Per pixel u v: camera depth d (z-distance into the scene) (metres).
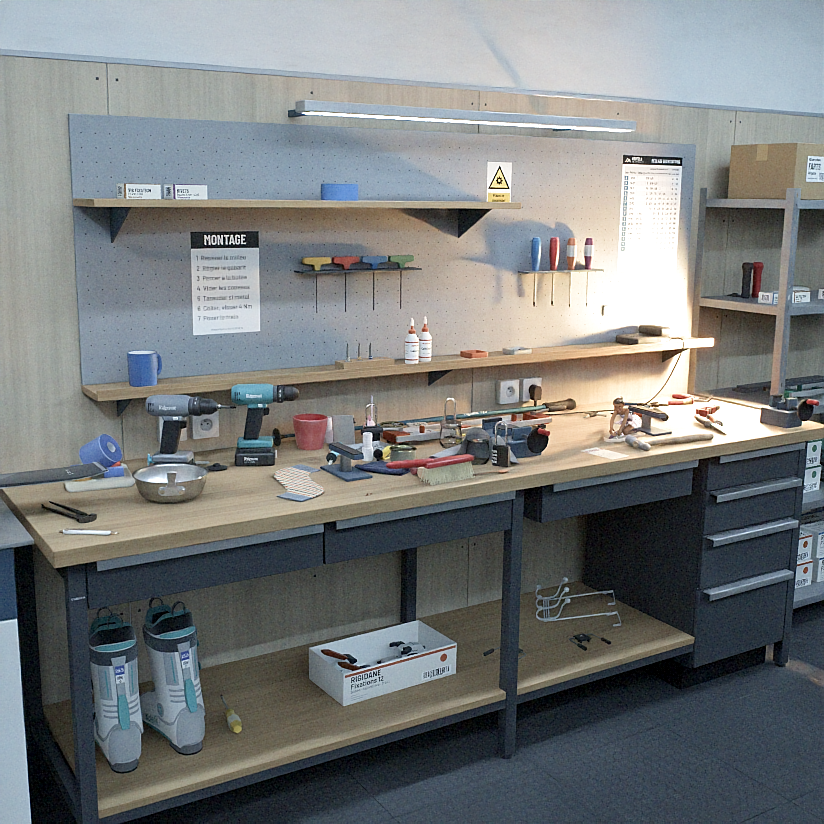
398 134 3.279
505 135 3.492
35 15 2.681
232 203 2.818
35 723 2.920
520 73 3.496
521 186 3.562
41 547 2.347
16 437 2.842
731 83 4.014
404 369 3.265
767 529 3.541
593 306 3.827
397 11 3.217
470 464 2.872
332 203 2.974
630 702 3.504
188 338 3.035
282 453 3.112
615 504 3.188
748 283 4.064
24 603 2.863
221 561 2.523
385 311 3.367
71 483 2.696
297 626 3.418
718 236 4.123
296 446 3.201
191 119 2.928
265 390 2.929
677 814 2.868
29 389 2.838
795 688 3.617
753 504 3.532
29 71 2.697
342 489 2.741
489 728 3.322
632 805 2.908
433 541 2.849
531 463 3.031
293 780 3.013
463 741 3.241
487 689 3.109
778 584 3.681
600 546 3.867
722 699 3.532
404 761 3.122
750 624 3.637
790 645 3.966
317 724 2.891
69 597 2.341
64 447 2.915
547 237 3.660
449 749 3.193
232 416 3.166
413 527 2.805
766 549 3.611
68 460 2.928
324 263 3.179
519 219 3.582
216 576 2.523
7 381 2.804
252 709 2.971
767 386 3.975
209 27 2.922
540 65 3.533
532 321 3.690
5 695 2.303
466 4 3.341
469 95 3.406
